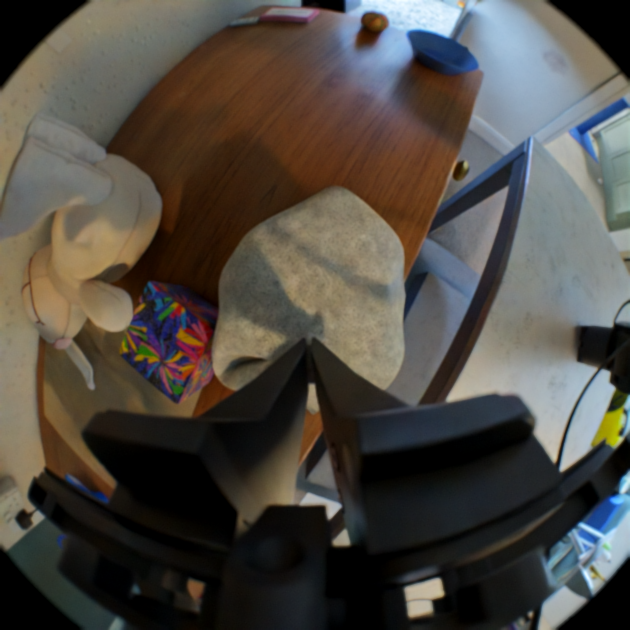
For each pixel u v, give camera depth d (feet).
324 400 0.219
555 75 0.923
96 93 0.433
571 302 0.725
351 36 0.649
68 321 0.547
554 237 0.710
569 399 0.750
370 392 0.192
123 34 0.269
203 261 0.711
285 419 0.216
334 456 0.188
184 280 0.714
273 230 0.373
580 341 0.735
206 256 0.710
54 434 0.753
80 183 0.300
